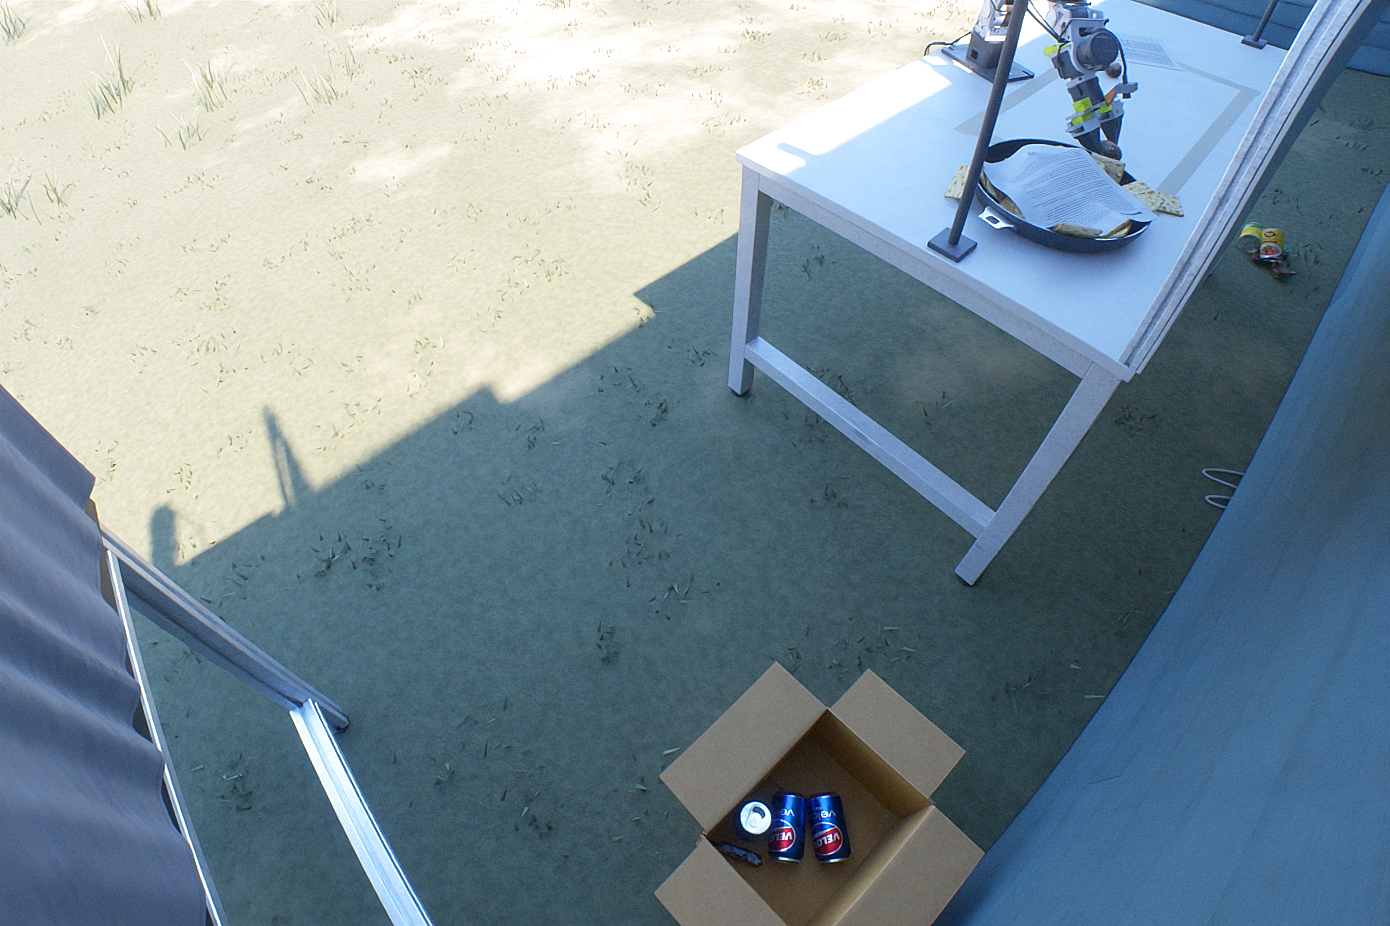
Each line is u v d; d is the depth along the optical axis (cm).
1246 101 129.8
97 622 55.1
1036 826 90.5
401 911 90.3
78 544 62.7
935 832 88.5
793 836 102.9
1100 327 88.8
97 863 34.4
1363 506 69.4
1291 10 293.3
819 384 154.9
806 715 104.7
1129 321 88.7
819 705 105.5
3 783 31.6
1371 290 136.5
